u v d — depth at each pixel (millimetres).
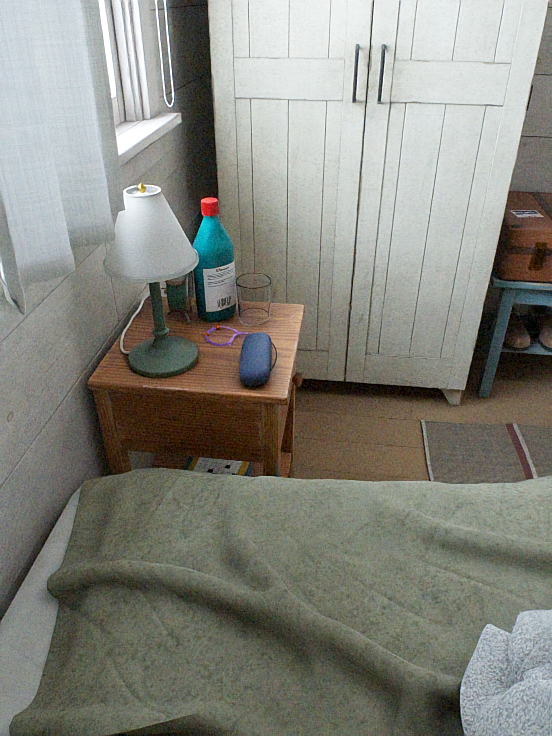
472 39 1366
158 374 1093
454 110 1460
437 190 1579
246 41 1434
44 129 631
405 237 1666
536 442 1819
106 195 779
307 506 875
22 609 800
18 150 623
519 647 583
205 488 930
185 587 750
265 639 699
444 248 1669
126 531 869
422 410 1977
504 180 1536
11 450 887
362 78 1444
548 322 1998
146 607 755
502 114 1446
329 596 742
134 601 766
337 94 1473
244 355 1099
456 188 1569
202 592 741
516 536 785
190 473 1002
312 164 1585
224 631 716
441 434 1860
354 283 1765
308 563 788
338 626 660
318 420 1933
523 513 822
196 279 1233
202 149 1880
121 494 938
